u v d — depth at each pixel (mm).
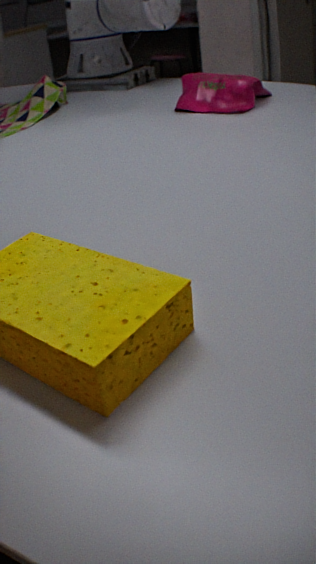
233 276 468
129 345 336
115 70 1312
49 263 427
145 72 1372
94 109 1133
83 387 335
